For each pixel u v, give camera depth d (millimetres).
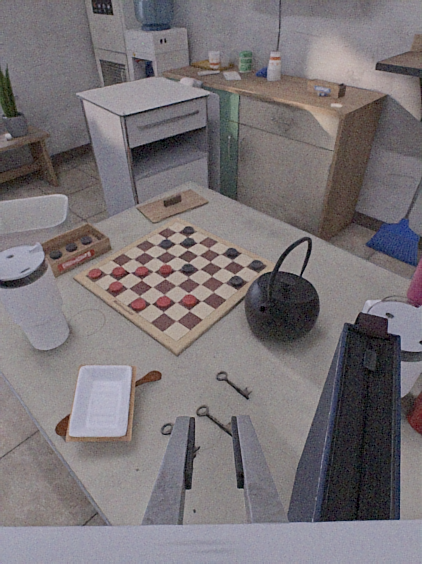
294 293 709
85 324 797
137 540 64
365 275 900
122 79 2856
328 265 931
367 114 1870
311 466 327
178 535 65
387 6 1738
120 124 1492
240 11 2270
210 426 619
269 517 91
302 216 2166
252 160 2225
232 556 61
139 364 716
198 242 998
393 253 2138
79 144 3298
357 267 923
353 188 2187
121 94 1645
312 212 2102
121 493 543
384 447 261
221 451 587
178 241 1003
